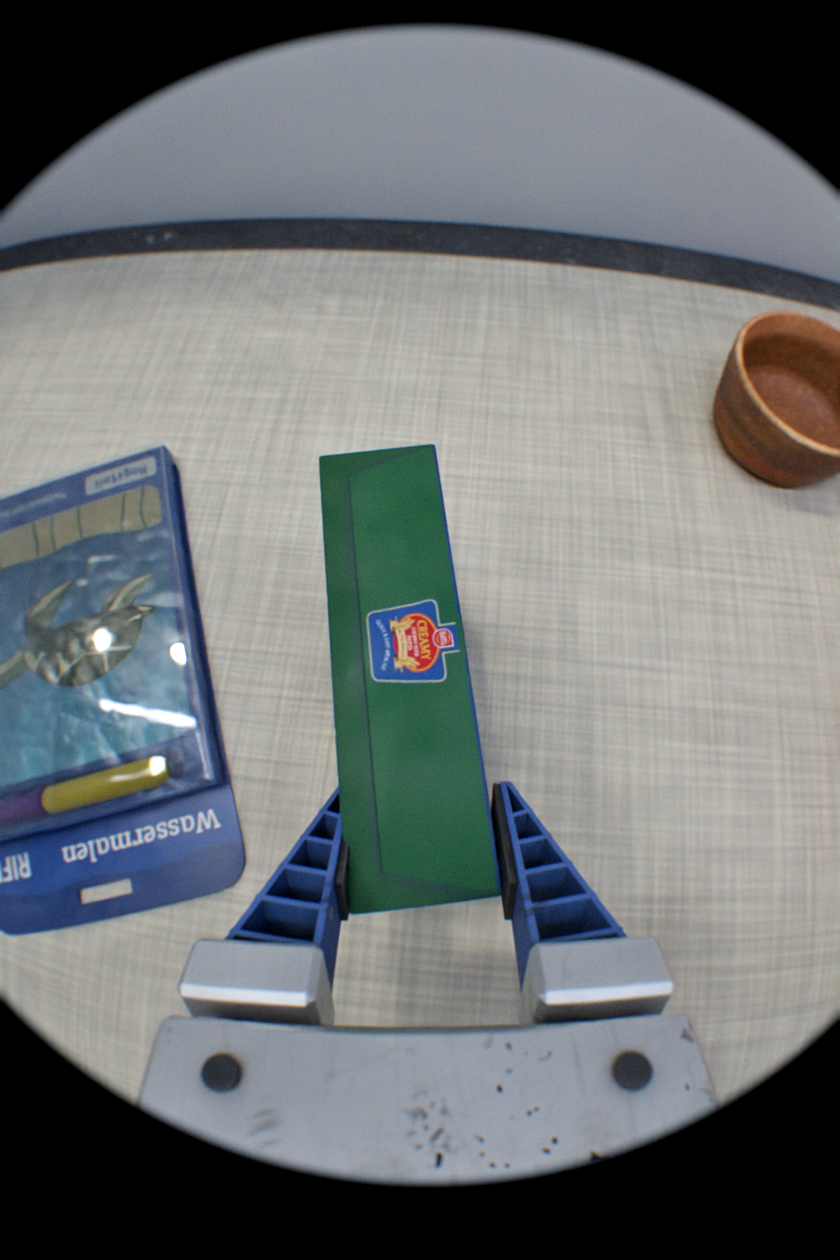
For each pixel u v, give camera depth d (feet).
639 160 1.049
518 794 0.440
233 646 0.886
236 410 1.055
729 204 1.105
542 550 0.946
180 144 1.074
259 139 1.075
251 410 1.055
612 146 1.028
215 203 1.241
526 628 0.896
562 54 0.835
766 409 0.841
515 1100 0.208
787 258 1.208
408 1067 0.224
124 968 0.711
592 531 0.959
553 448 1.021
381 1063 0.226
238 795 0.804
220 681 0.865
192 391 1.075
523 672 0.870
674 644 0.886
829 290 1.220
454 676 0.439
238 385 1.078
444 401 1.060
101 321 1.159
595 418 1.046
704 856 0.769
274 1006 0.266
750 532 0.959
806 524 0.966
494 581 0.925
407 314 1.145
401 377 1.082
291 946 0.294
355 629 0.453
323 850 0.392
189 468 1.008
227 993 0.266
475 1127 0.197
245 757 0.824
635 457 1.014
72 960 0.711
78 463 1.017
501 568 0.934
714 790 0.803
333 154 1.112
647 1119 0.192
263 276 1.197
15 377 1.107
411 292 1.170
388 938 0.735
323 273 1.197
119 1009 0.689
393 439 1.028
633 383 1.079
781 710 0.845
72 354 1.124
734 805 0.794
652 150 1.019
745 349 0.975
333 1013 0.321
